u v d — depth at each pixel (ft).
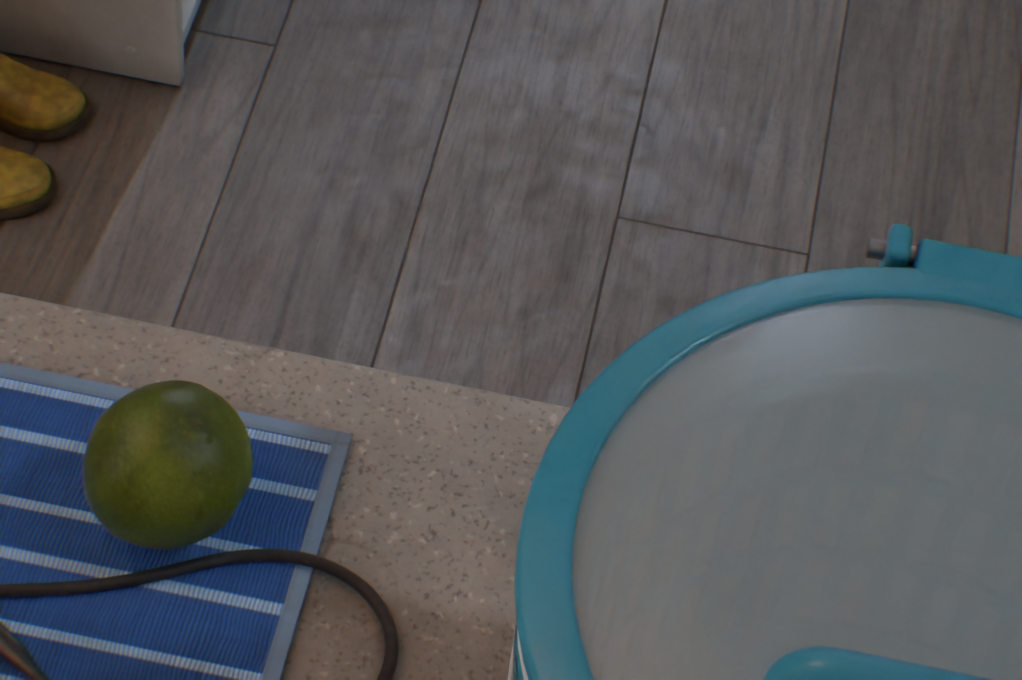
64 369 3.695
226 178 7.969
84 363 3.705
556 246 7.891
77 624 3.404
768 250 7.948
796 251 7.954
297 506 3.553
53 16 8.049
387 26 8.458
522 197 8.012
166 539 3.371
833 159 8.222
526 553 2.462
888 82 8.469
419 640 3.445
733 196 8.084
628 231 7.954
